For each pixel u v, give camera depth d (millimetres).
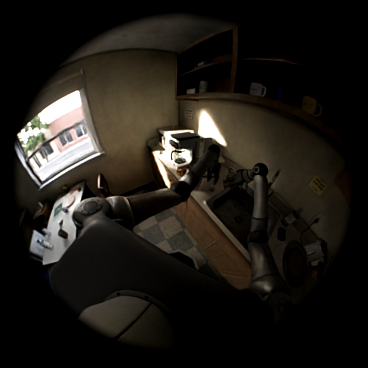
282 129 398
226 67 322
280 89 184
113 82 574
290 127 340
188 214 963
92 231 82
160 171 1329
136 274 60
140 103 960
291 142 378
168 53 561
